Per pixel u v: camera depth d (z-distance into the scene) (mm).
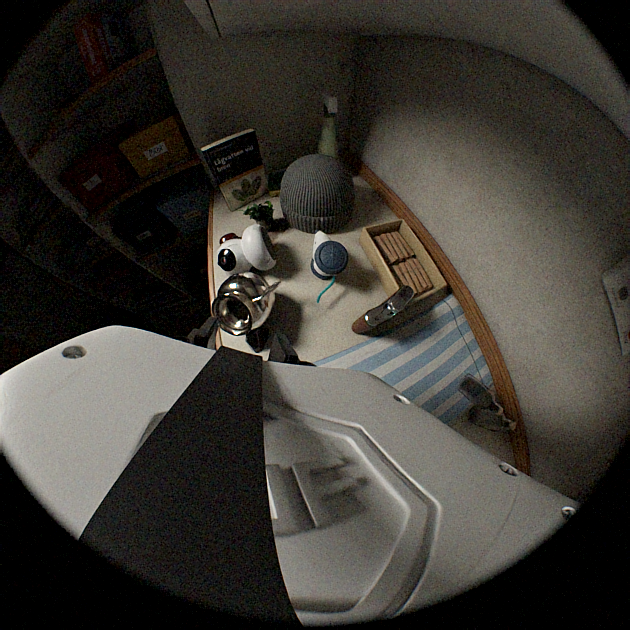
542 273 134
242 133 329
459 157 224
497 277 220
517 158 128
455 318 296
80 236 453
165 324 1109
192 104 292
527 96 67
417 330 292
